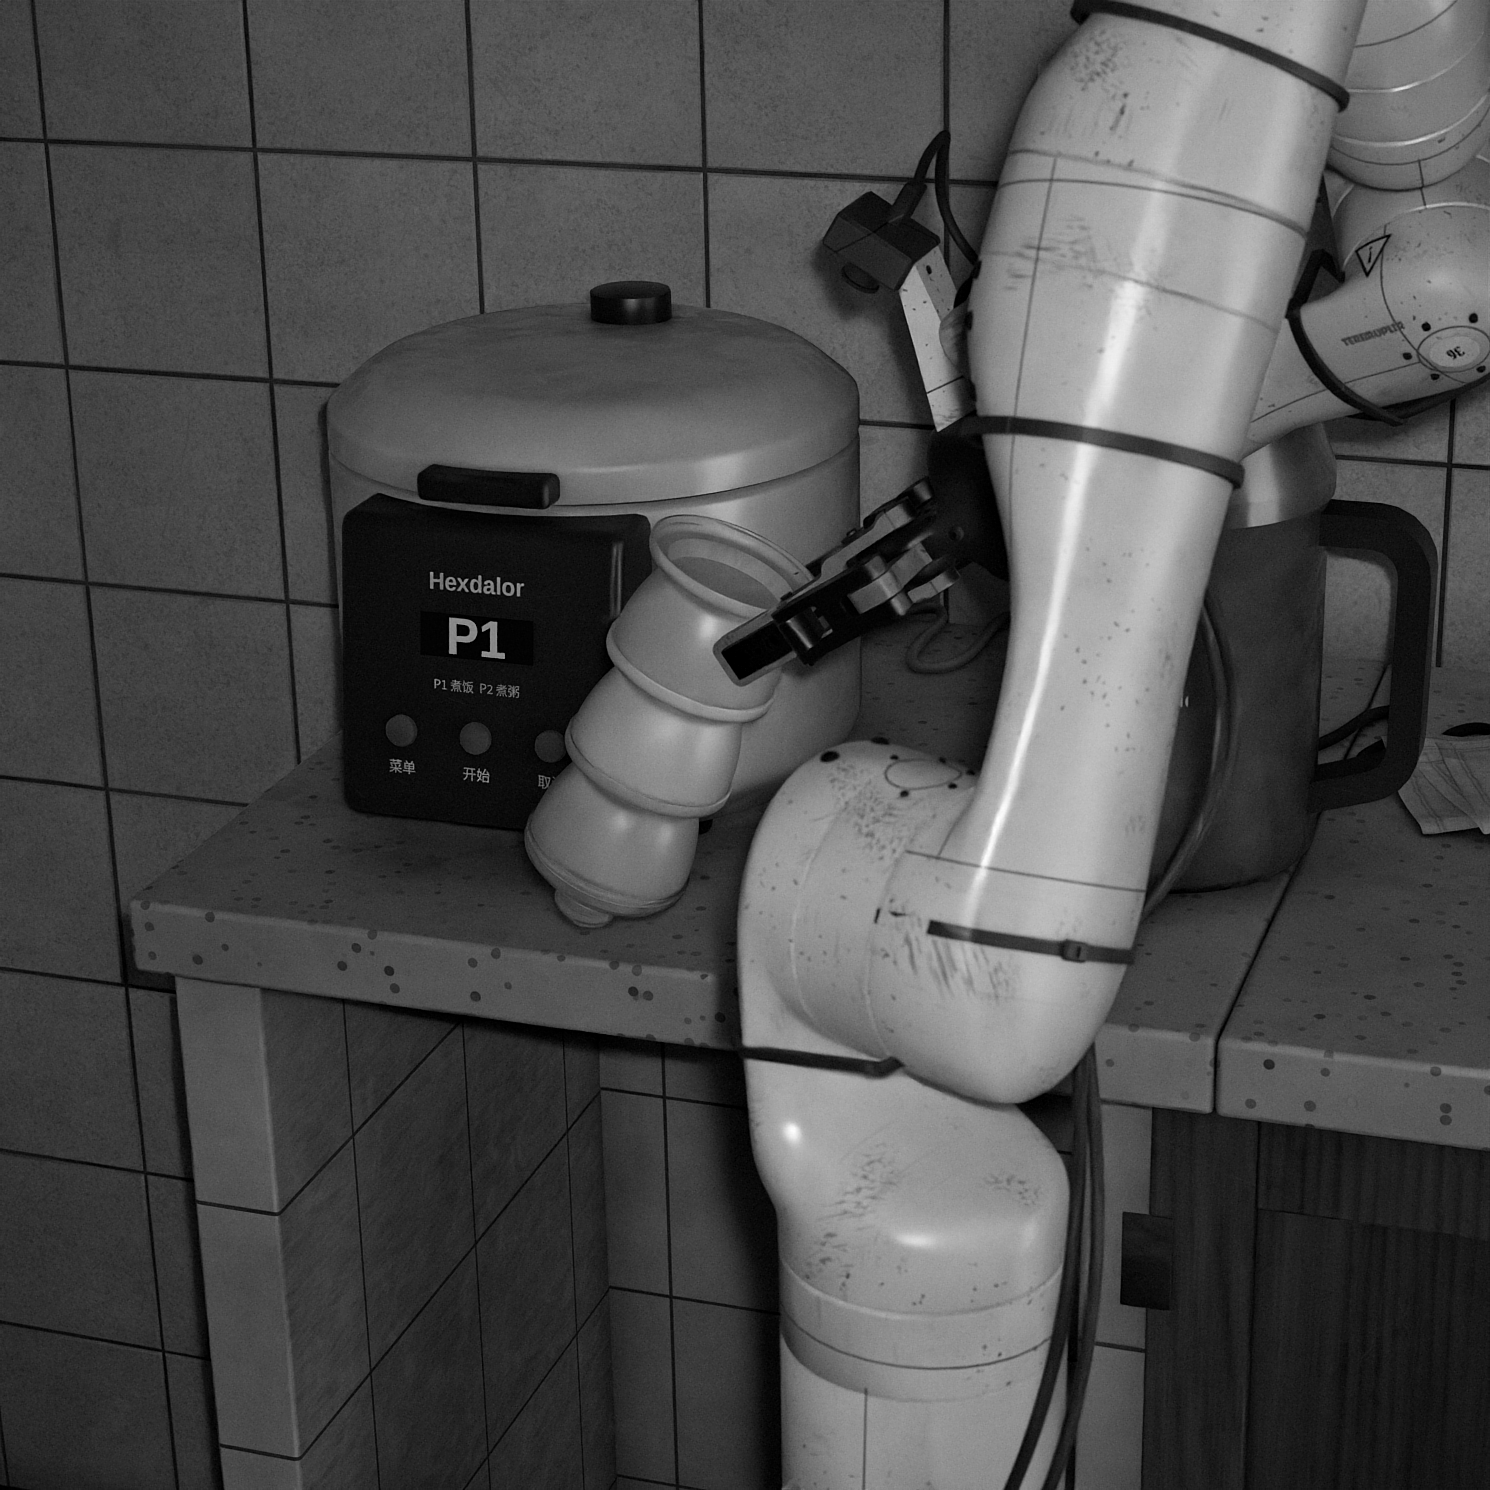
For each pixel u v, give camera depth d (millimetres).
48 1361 2500
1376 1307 1519
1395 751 1615
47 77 2114
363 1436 1863
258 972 1627
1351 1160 1489
